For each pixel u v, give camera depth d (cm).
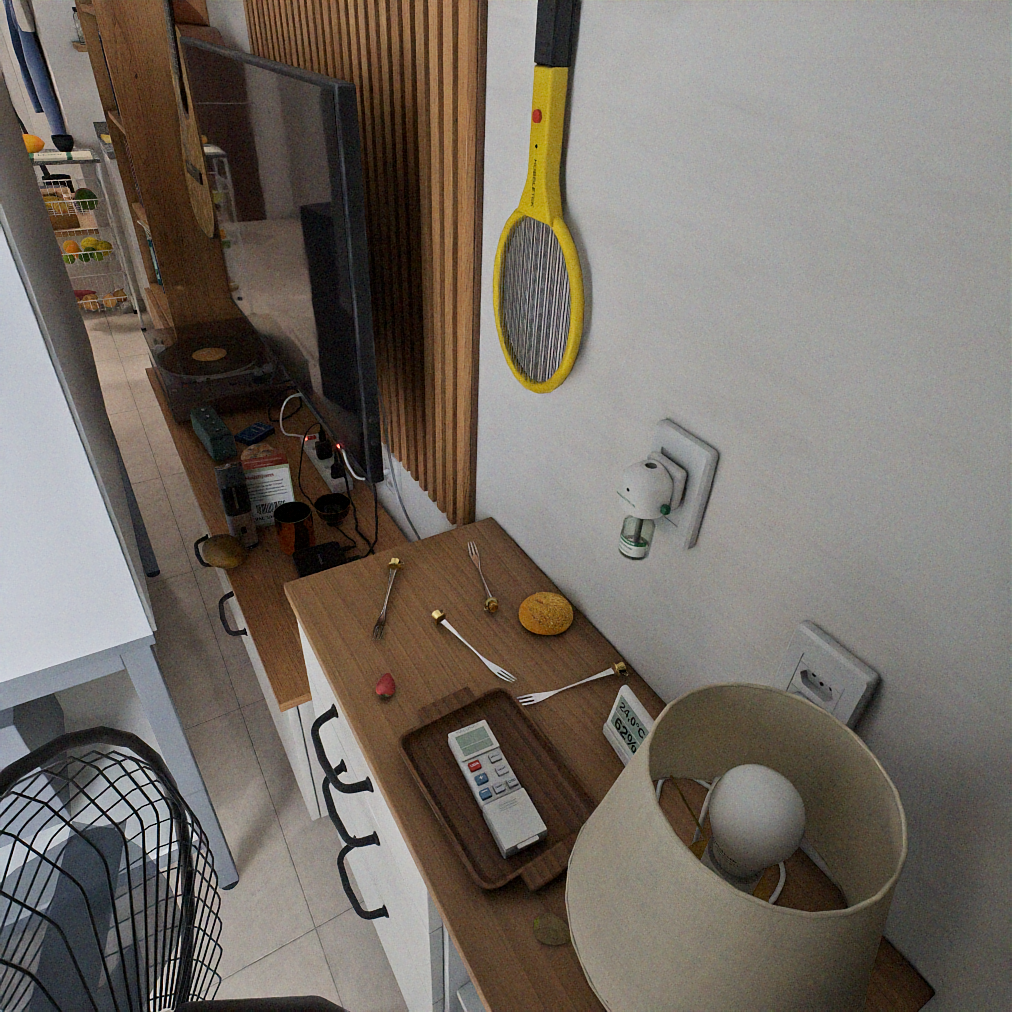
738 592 69.5
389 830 83.2
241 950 133.3
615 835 45.9
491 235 91.7
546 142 71.2
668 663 83.5
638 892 42.8
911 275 46.6
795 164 51.6
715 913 38.4
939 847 57.1
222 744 169.7
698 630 76.8
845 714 59.7
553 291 80.0
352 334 97.3
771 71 51.2
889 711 57.7
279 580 143.6
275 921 137.8
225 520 159.1
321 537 155.8
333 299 100.5
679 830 72.4
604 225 71.8
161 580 215.8
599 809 52.3
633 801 44.1
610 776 77.2
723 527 68.8
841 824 51.4
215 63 122.4
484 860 68.4
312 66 124.8
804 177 51.3
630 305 71.7
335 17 109.4
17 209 80.0
